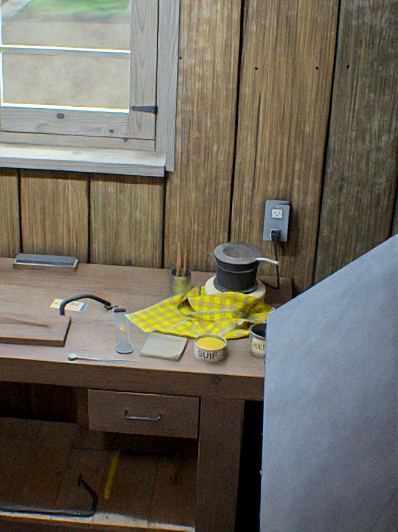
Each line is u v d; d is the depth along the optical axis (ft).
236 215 11.174
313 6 10.092
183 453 11.753
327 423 4.790
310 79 10.436
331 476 4.420
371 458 4.216
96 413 9.882
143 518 10.782
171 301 10.765
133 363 9.677
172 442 12.041
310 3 10.080
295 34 10.232
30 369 9.705
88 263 11.609
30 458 11.630
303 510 4.442
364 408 4.559
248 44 10.311
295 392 5.355
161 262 11.508
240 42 10.501
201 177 11.010
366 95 10.476
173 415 9.831
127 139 11.204
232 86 10.533
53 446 11.854
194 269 11.510
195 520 10.412
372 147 10.728
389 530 3.864
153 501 11.046
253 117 10.658
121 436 12.100
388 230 11.154
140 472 11.496
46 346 9.878
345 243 11.246
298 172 10.907
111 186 11.123
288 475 4.796
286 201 11.028
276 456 5.051
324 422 4.825
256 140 10.770
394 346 4.689
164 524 10.711
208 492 10.229
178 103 10.653
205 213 11.195
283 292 11.121
